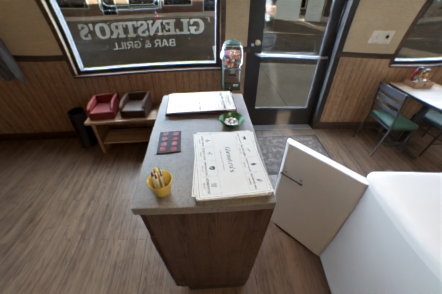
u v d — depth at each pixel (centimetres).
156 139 91.7
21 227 163.0
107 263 143.7
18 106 225.1
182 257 92.7
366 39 205.2
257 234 81.9
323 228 133.8
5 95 215.6
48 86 212.8
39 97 220.1
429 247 68.8
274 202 67.3
